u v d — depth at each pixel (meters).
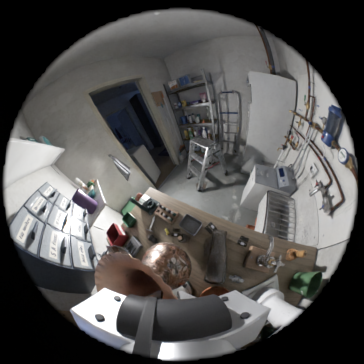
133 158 1.388
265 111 0.516
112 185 0.996
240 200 1.176
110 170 0.926
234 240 0.290
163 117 1.323
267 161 0.947
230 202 1.216
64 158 0.409
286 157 0.592
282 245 0.174
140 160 1.475
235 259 0.239
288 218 0.400
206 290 0.175
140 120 2.551
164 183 1.909
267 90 0.314
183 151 2.140
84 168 0.641
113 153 0.897
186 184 1.705
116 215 0.961
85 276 0.061
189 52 0.428
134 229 0.459
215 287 0.163
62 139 0.326
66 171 0.460
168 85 1.068
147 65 0.568
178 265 0.138
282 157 0.691
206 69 0.668
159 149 3.201
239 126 1.278
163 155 2.750
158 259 0.135
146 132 2.969
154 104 1.072
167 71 0.866
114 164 0.951
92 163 0.710
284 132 0.509
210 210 1.247
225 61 0.412
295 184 0.395
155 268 0.105
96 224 0.450
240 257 0.236
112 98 1.461
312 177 0.188
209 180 1.598
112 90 1.043
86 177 0.683
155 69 0.702
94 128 0.594
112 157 0.890
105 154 0.815
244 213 1.039
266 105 0.455
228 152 1.886
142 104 1.972
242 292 0.128
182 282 0.122
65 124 0.290
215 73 0.679
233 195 1.265
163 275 0.097
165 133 1.524
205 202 1.354
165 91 1.075
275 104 0.370
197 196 1.467
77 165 0.562
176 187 1.734
